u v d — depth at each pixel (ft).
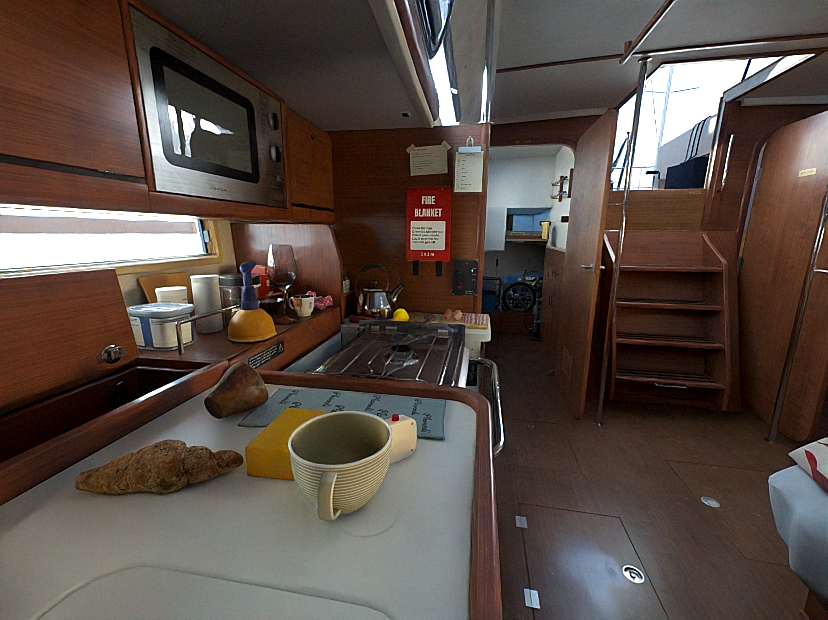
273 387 2.330
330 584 1.040
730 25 5.456
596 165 7.225
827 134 6.856
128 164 2.178
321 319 3.912
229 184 3.024
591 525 5.095
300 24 2.548
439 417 1.936
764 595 4.193
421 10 3.098
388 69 3.150
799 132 7.450
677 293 8.894
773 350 7.773
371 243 5.137
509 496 5.617
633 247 9.180
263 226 4.413
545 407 8.489
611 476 6.120
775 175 7.971
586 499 5.584
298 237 4.360
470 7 4.253
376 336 4.309
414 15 2.715
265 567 1.092
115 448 1.679
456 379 3.199
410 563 1.106
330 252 4.326
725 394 7.888
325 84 3.464
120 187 2.136
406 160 4.828
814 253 6.497
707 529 5.079
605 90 7.739
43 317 2.043
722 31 5.608
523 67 6.477
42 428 2.031
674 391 8.668
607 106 8.708
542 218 15.411
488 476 1.398
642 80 6.425
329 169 4.917
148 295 3.226
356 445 1.485
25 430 1.958
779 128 7.950
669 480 6.053
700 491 5.814
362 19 2.476
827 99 8.023
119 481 1.345
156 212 2.391
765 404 7.921
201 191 2.734
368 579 1.055
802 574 2.263
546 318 12.997
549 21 5.168
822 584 2.168
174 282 3.516
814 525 2.102
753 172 8.575
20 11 1.680
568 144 9.126
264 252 4.479
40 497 1.379
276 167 3.686
